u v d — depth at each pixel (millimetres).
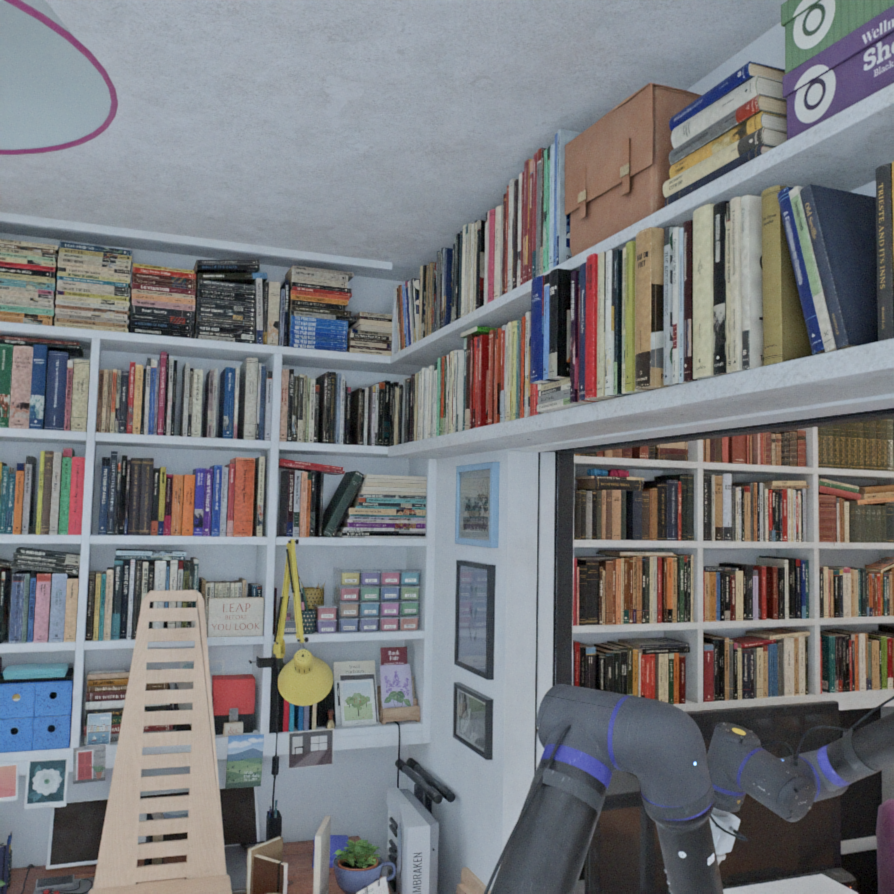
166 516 2696
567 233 1854
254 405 2803
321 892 2286
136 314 2679
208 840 2392
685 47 1580
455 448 2482
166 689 2674
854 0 1125
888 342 1035
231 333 2783
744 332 1267
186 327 2732
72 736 2535
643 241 1481
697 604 3355
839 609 3622
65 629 2554
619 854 2823
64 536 2561
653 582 3306
